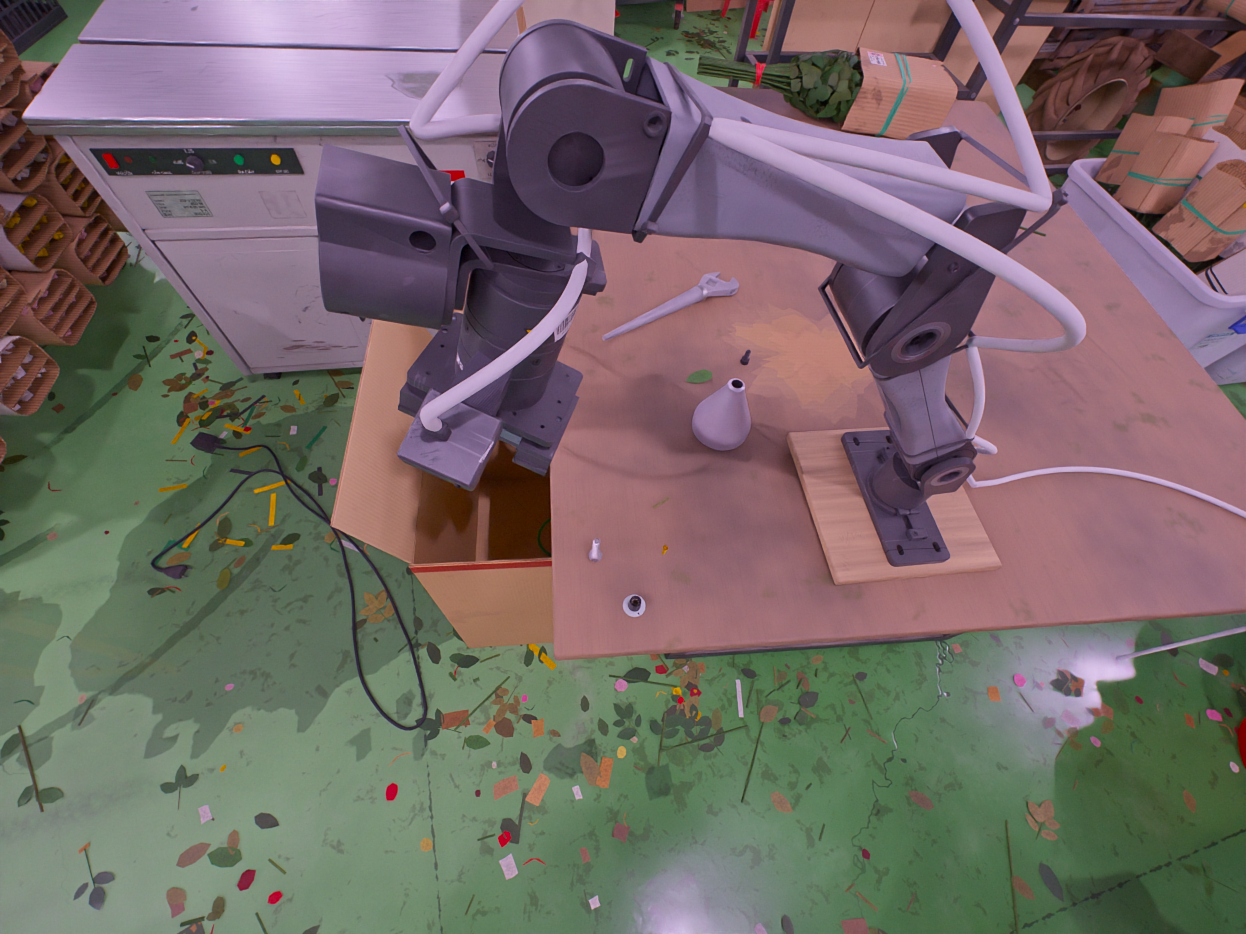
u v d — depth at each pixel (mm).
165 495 1408
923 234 197
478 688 1237
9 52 1225
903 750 1249
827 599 609
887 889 1111
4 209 1227
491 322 288
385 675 1234
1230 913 1142
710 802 1162
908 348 357
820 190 248
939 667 1355
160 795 1085
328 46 1151
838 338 826
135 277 1784
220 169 1065
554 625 569
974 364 387
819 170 199
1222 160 1530
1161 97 1707
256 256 1235
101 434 1481
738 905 1076
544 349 308
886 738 1259
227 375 1617
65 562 1300
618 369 756
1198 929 1122
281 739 1152
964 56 1873
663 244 905
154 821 1063
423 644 1276
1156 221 1639
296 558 1354
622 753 1194
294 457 1497
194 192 1097
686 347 789
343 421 1570
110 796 1077
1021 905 1117
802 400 756
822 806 1177
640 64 237
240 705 1178
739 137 206
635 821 1133
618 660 1296
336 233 233
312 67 1094
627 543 623
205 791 1095
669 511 649
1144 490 728
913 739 1263
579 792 1149
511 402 341
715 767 1197
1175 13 2310
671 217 246
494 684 1244
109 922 983
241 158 1049
